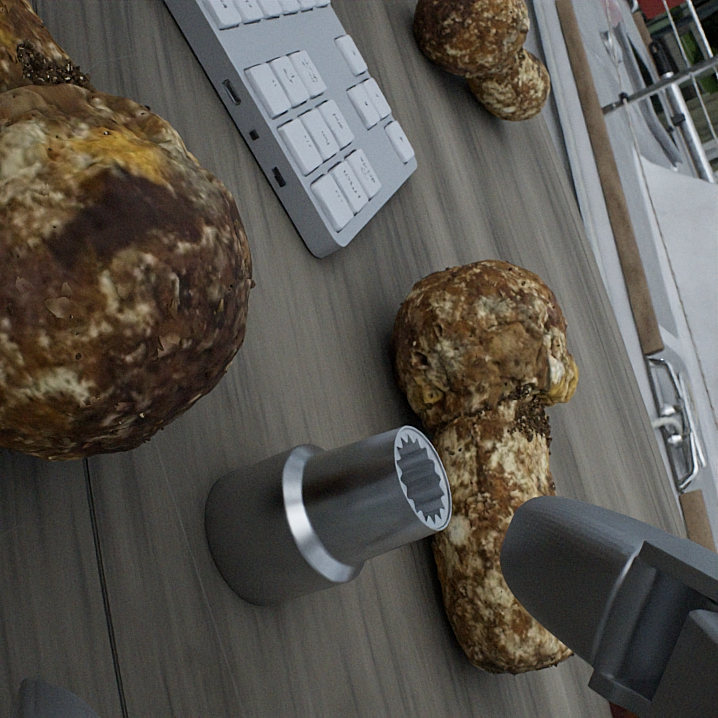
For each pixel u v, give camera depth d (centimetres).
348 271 30.5
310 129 29.4
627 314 228.2
